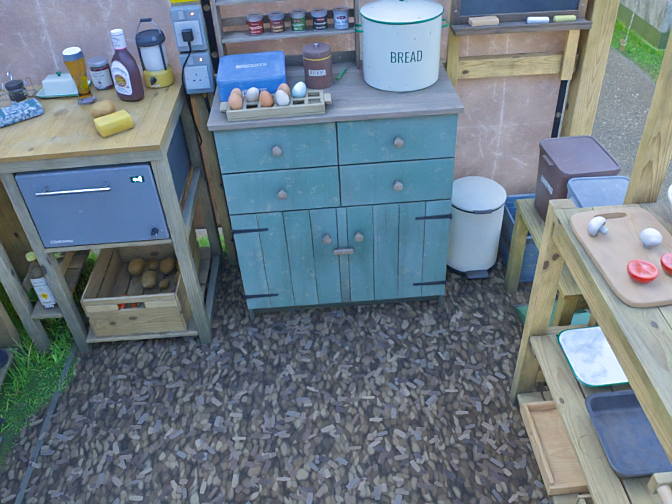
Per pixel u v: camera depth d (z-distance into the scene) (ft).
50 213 6.505
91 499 6.249
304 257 7.533
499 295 8.337
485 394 7.052
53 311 7.502
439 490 6.145
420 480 6.245
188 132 7.819
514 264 8.005
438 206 7.155
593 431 5.231
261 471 6.425
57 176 6.224
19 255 8.547
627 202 5.248
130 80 6.698
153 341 8.003
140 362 7.724
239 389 7.294
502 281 8.555
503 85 8.019
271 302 7.981
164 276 8.680
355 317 8.158
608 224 4.860
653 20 14.889
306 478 6.335
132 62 6.640
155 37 6.797
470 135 8.469
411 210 7.172
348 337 7.871
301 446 6.643
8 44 7.317
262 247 7.402
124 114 6.318
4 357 7.499
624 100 12.810
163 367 7.632
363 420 6.867
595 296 4.522
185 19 6.662
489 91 8.063
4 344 7.701
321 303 8.039
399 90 6.658
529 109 8.259
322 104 6.281
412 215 7.218
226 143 6.493
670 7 14.217
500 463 6.336
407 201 7.129
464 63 7.620
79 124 6.509
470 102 8.152
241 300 8.538
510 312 8.071
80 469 6.524
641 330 4.025
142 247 8.776
